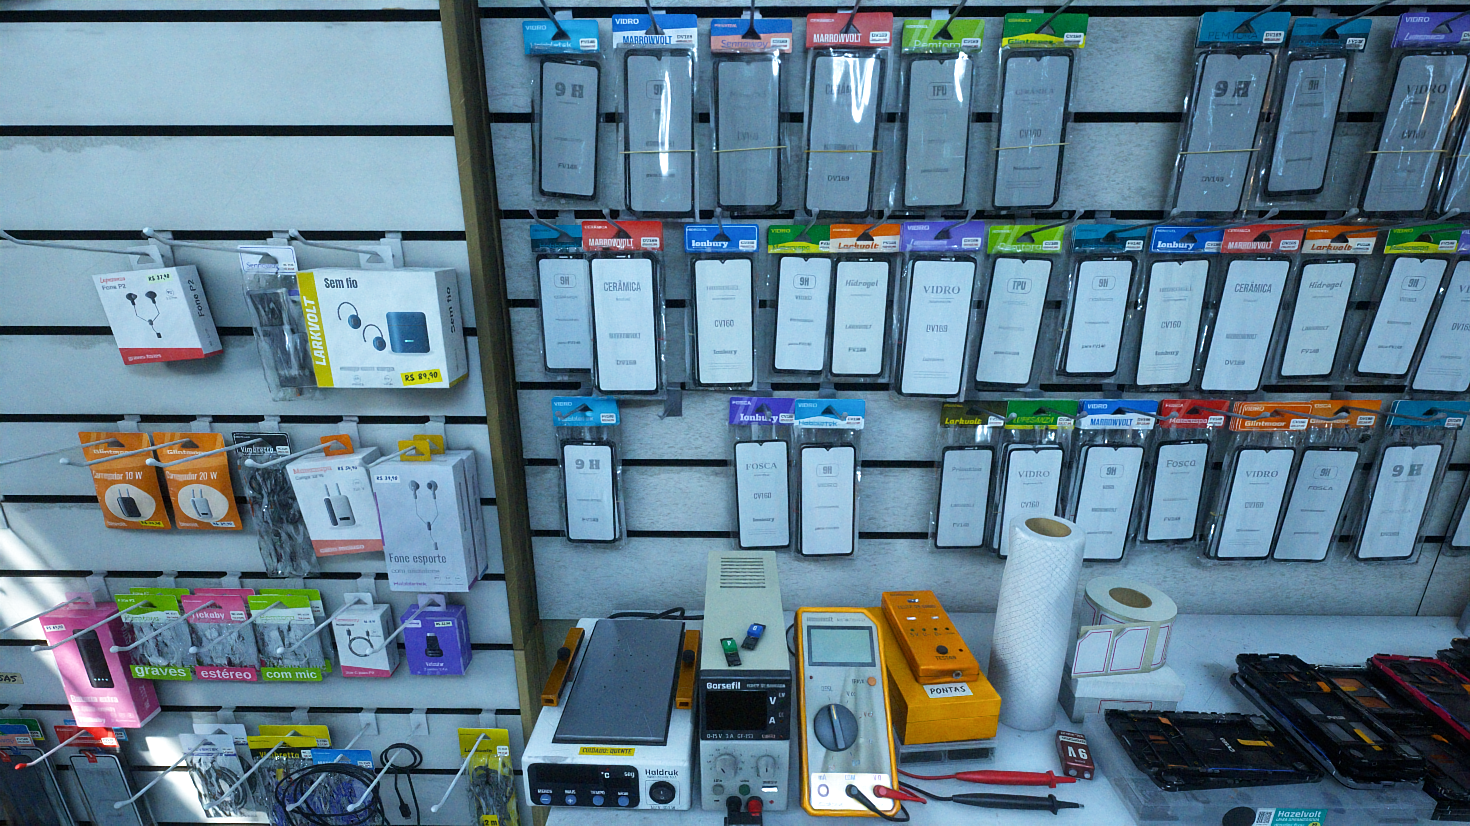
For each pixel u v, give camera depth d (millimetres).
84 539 827
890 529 877
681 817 603
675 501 869
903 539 881
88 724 861
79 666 834
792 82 717
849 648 651
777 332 790
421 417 791
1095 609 723
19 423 781
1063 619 670
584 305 784
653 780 585
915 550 886
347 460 740
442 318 679
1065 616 671
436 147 683
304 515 762
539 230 758
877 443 841
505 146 740
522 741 913
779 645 601
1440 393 802
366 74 664
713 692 562
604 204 757
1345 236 758
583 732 607
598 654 713
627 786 588
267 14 664
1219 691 762
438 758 924
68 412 776
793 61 711
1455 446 832
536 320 799
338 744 919
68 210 707
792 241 759
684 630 764
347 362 690
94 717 858
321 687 890
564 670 668
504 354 793
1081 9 708
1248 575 891
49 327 763
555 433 842
